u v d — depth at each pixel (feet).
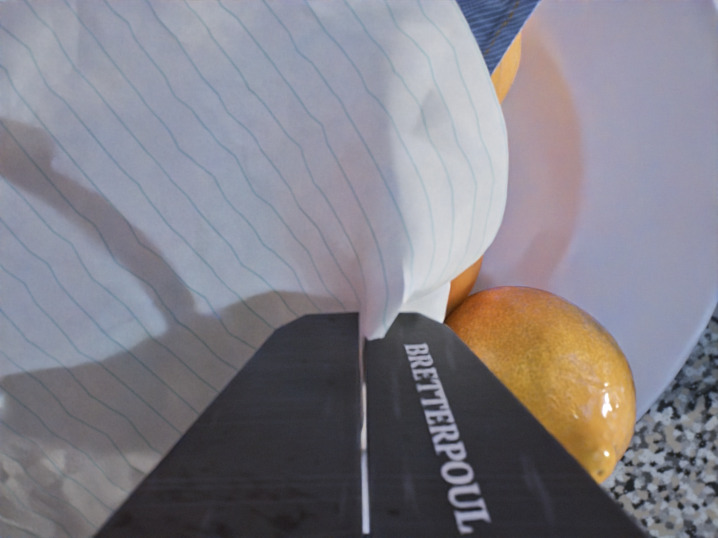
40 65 0.395
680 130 0.672
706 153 0.662
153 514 0.212
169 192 0.404
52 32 0.394
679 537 0.836
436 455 0.235
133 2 0.395
